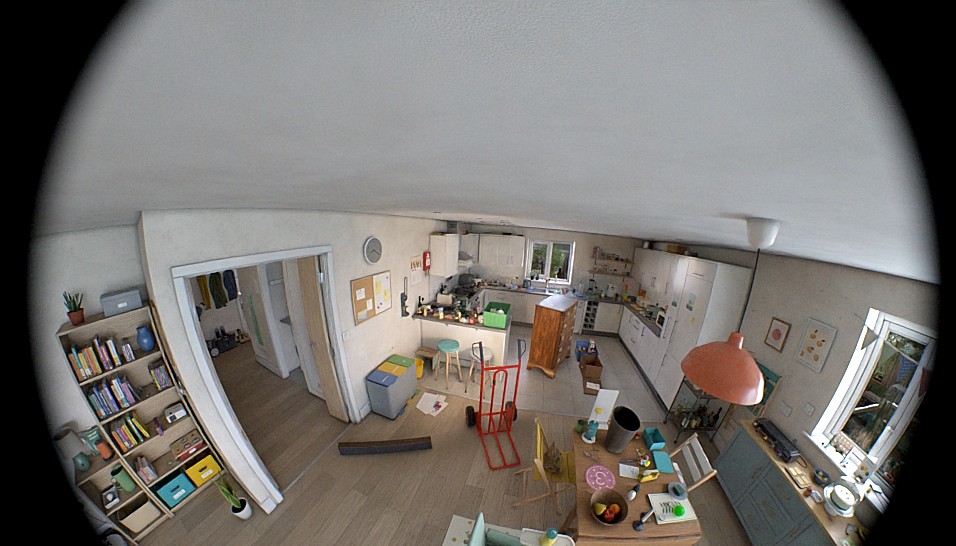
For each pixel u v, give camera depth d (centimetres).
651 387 305.5
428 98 23.8
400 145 40.6
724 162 25.5
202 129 17.5
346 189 85.5
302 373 296.7
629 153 34.5
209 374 84.7
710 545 82.0
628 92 17.9
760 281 161.0
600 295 506.5
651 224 142.0
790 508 49.9
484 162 52.7
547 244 568.0
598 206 103.8
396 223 279.8
